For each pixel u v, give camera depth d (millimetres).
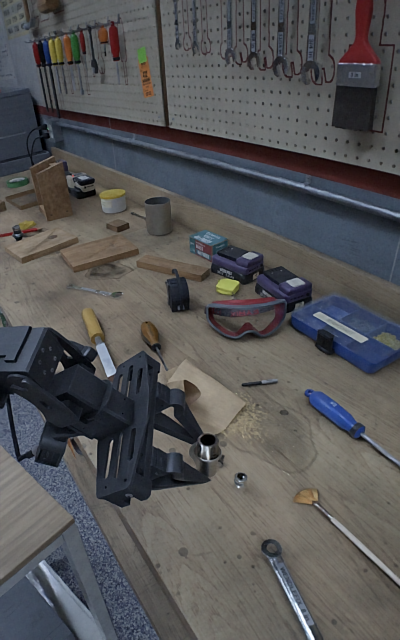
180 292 934
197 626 461
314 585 477
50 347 354
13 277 1242
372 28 638
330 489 575
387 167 713
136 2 1158
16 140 2329
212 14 931
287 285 906
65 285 1160
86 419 394
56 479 1736
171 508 586
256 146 1009
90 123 1798
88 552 1466
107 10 1304
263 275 984
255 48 830
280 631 444
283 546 521
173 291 950
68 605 1189
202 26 974
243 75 925
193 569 514
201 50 1010
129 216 1528
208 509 578
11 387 345
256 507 570
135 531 565
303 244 993
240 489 586
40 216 1653
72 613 1170
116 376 454
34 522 738
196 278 1085
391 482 569
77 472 1508
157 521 573
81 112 1778
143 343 904
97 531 1527
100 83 1533
